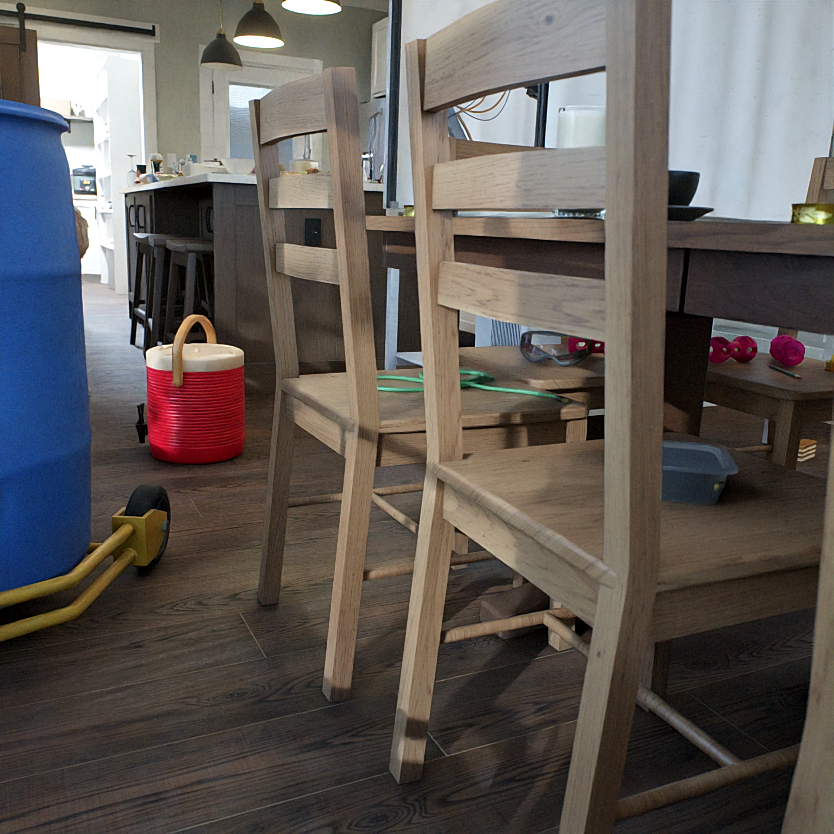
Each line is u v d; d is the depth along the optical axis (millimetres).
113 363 4187
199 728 1229
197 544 1919
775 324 817
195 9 6811
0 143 1257
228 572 1774
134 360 4297
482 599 1693
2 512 1340
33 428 1360
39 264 1334
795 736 1268
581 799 763
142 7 6638
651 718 1300
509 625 1156
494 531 937
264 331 3528
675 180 947
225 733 1220
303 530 2031
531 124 3478
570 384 1666
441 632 1116
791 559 791
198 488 2314
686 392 1583
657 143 626
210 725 1238
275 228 1478
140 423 2651
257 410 3284
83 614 1564
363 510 1260
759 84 2547
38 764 1135
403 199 3304
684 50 2410
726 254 868
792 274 796
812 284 777
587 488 956
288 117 1250
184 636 1496
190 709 1276
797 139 2668
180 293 4861
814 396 1650
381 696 1331
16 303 1303
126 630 1510
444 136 946
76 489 1488
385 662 1435
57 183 1378
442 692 1349
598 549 774
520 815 1073
